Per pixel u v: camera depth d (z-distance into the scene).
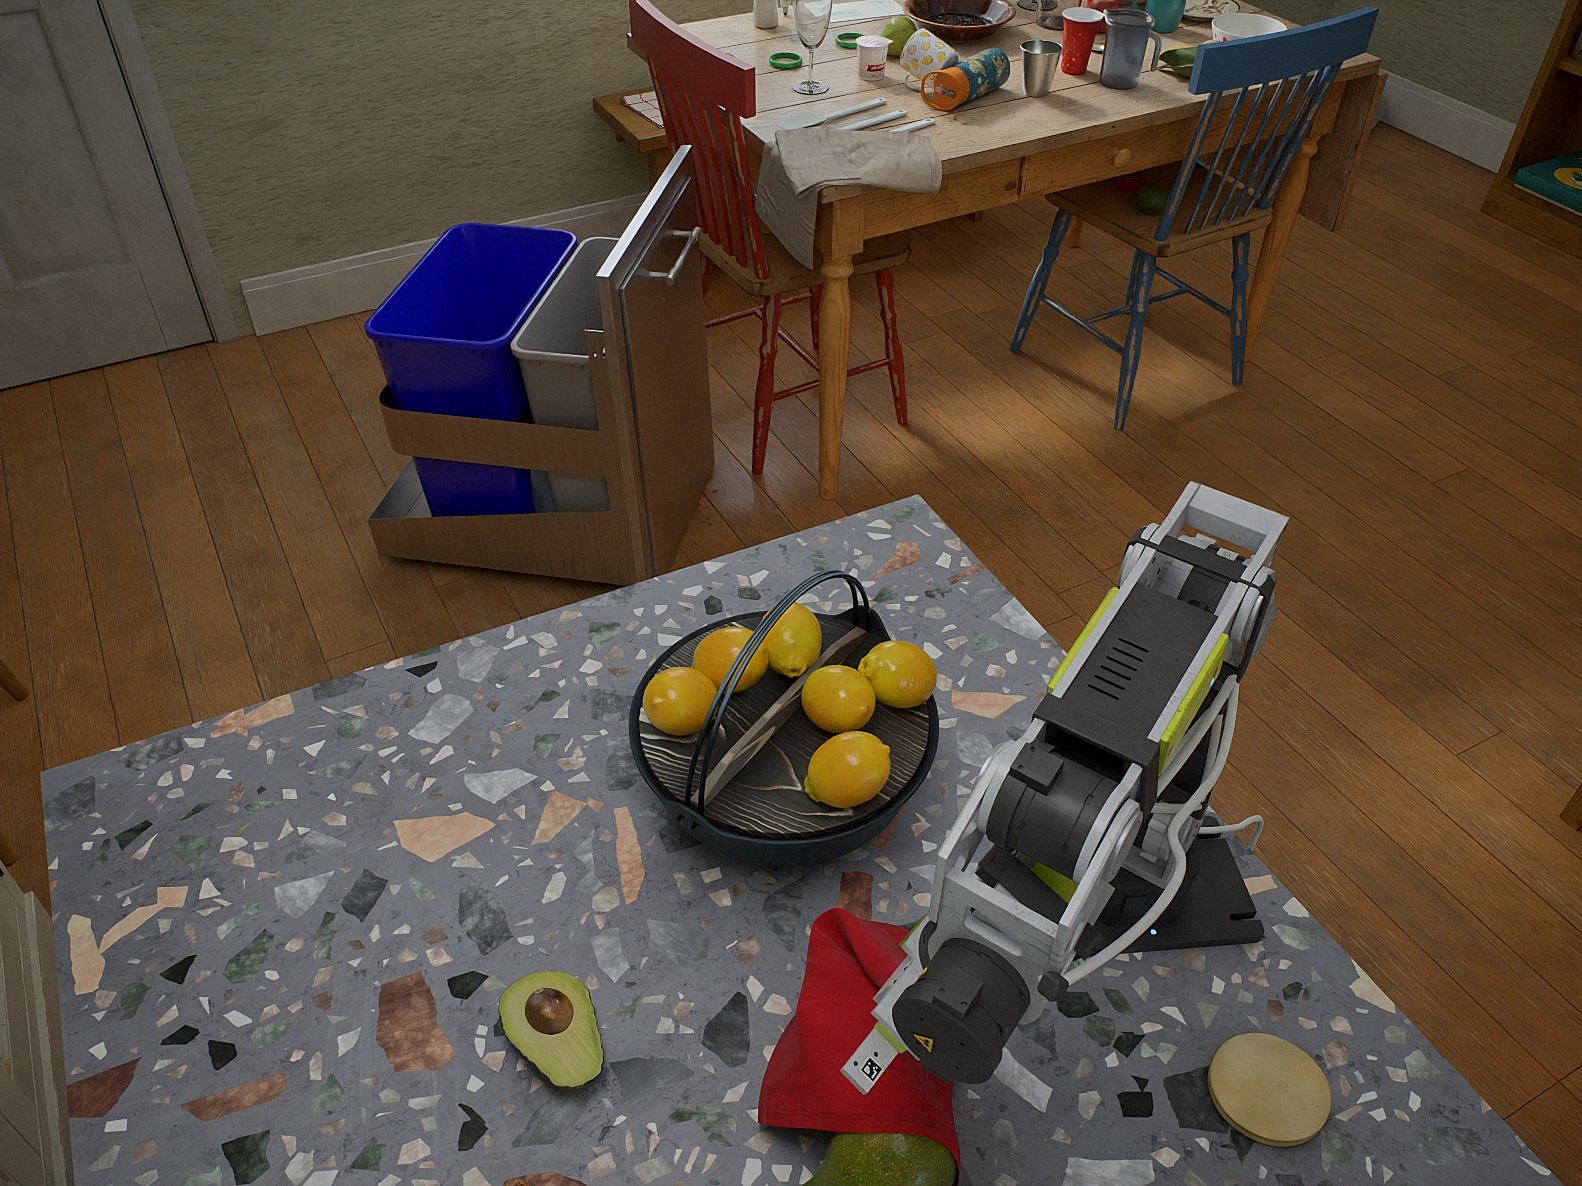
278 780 1.196
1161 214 2.729
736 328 3.222
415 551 2.471
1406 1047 1.007
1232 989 1.044
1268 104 2.604
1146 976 1.052
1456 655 2.371
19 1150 1.450
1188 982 1.048
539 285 2.516
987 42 2.652
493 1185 0.920
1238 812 2.091
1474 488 2.755
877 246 2.605
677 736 1.110
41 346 2.951
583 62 3.167
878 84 2.470
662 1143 0.944
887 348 2.781
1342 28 2.411
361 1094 0.969
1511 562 2.572
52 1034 1.685
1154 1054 1.001
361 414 2.919
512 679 1.297
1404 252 3.569
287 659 2.330
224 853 1.133
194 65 2.752
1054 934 0.642
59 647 2.347
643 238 2.091
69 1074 0.979
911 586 1.409
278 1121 0.953
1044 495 2.720
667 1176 0.926
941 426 2.908
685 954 1.062
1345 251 3.569
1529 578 2.536
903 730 1.118
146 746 1.225
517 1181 0.911
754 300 3.332
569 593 2.472
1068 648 2.374
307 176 3.009
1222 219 2.714
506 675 1.301
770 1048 1.001
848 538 1.470
